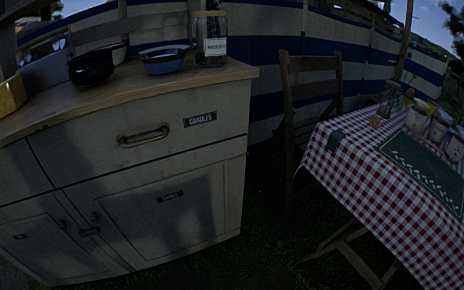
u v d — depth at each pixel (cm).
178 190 56.5
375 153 38.3
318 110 159.8
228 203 72.1
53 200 36.8
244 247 93.1
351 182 41.4
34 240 37.5
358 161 39.3
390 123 50.8
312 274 78.1
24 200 31.4
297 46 109.8
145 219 56.6
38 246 39.2
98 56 34.7
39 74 41.4
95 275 60.9
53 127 29.8
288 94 78.5
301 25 102.4
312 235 96.9
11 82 29.1
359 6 126.8
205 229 75.3
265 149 111.0
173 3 66.7
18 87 33.0
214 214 72.0
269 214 110.0
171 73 42.7
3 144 22.3
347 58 143.4
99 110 34.1
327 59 86.6
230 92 47.0
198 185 59.3
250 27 88.5
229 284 76.5
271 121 132.1
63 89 41.0
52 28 48.5
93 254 53.8
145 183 49.4
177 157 50.0
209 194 64.0
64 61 45.0
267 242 95.2
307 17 101.3
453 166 32.5
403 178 31.2
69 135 32.7
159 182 51.0
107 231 51.5
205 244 82.9
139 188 48.7
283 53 72.8
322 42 119.5
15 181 28.0
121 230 54.2
